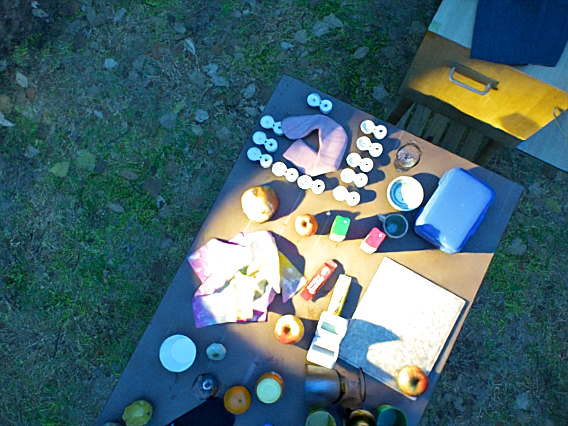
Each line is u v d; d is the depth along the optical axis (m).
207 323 1.488
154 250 2.386
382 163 1.562
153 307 2.344
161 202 2.417
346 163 1.562
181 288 1.506
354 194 1.525
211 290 1.493
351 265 1.515
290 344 1.437
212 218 1.537
